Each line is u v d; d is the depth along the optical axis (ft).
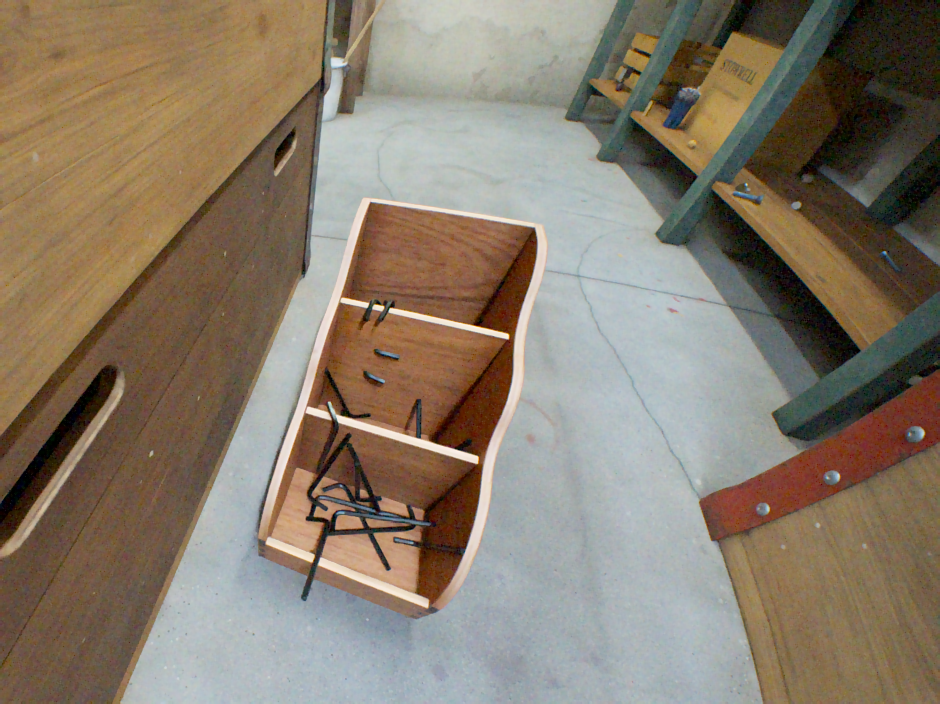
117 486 1.034
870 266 2.038
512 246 1.535
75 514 0.867
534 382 2.389
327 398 2.160
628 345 2.549
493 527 1.826
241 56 1.078
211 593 1.726
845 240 2.250
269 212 1.812
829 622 1.099
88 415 0.903
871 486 1.072
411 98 7.003
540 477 1.973
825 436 1.958
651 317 2.724
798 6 3.363
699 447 2.002
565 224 3.669
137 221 0.807
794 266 2.108
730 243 3.371
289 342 2.762
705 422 2.104
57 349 0.674
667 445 2.029
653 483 1.894
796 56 2.081
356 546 1.703
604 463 1.993
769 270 3.066
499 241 1.543
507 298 1.558
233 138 1.174
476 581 1.677
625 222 3.667
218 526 1.927
